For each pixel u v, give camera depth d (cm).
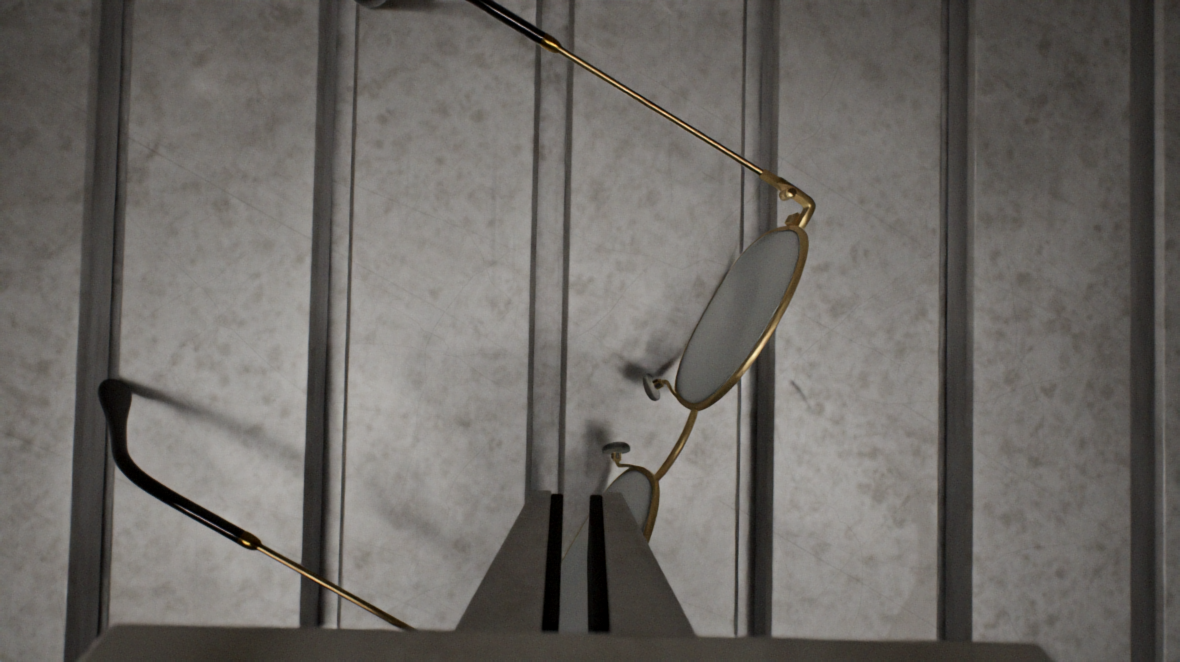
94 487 17.8
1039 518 19.0
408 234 17.9
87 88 17.4
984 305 19.1
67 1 17.4
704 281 18.5
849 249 18.8
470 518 17.8
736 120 18.7
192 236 17.5
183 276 17.5
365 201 17.8
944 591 20.0
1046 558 19.0
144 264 17.4
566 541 18.0
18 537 17.0
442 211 18.0
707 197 18.6
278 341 17.6
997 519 18.9
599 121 18.4
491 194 18.1
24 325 17.1
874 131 19.0
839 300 18.8
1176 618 19.3
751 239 19.8
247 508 17.4
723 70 18.7
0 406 17.0
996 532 18.9
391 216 17.9
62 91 17.3
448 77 18.1
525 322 18.1
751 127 19.9
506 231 18.1
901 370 18.8
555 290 19.4
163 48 17.6
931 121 19.1
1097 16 19.6
